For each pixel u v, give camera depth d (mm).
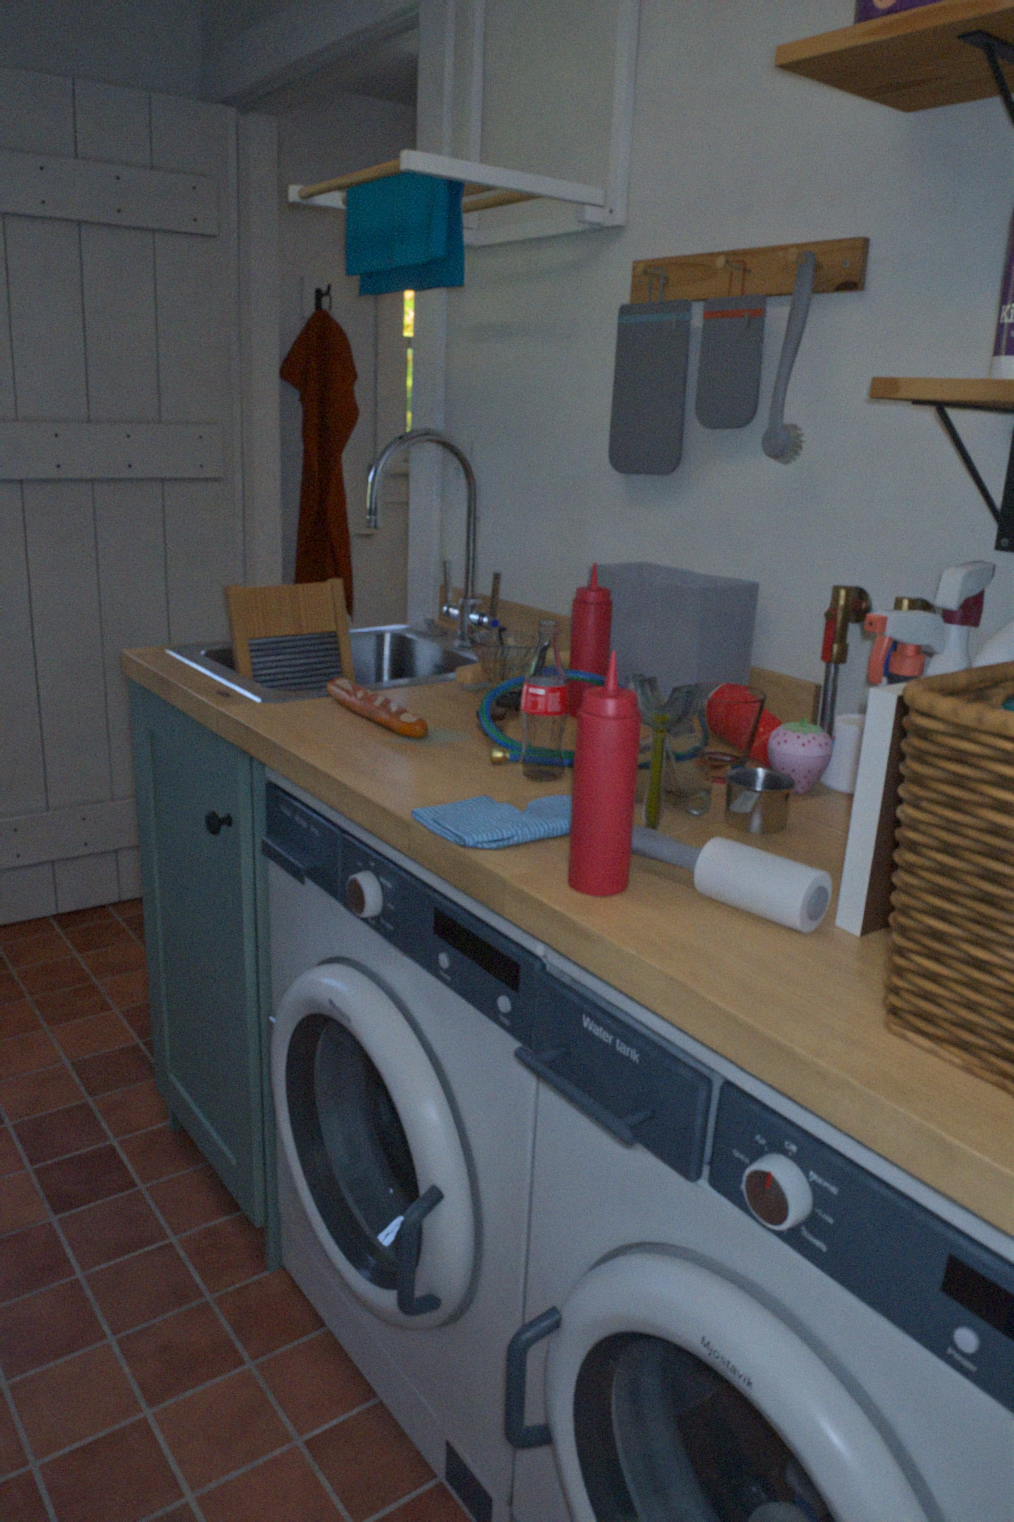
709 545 1550
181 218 2544
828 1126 759
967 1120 645
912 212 1224
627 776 903
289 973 1501
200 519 2790
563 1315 990
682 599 1403
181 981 1810
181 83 2635
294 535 3125
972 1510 704
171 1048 1916
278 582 2999
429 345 2000
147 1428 1431
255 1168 1643
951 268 1197
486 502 1961
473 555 1837
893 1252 725
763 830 1086
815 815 1148
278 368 2835
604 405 1680
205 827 1607
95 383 2558
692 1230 895
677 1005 803
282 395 3011
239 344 2753
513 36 1719
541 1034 1004
